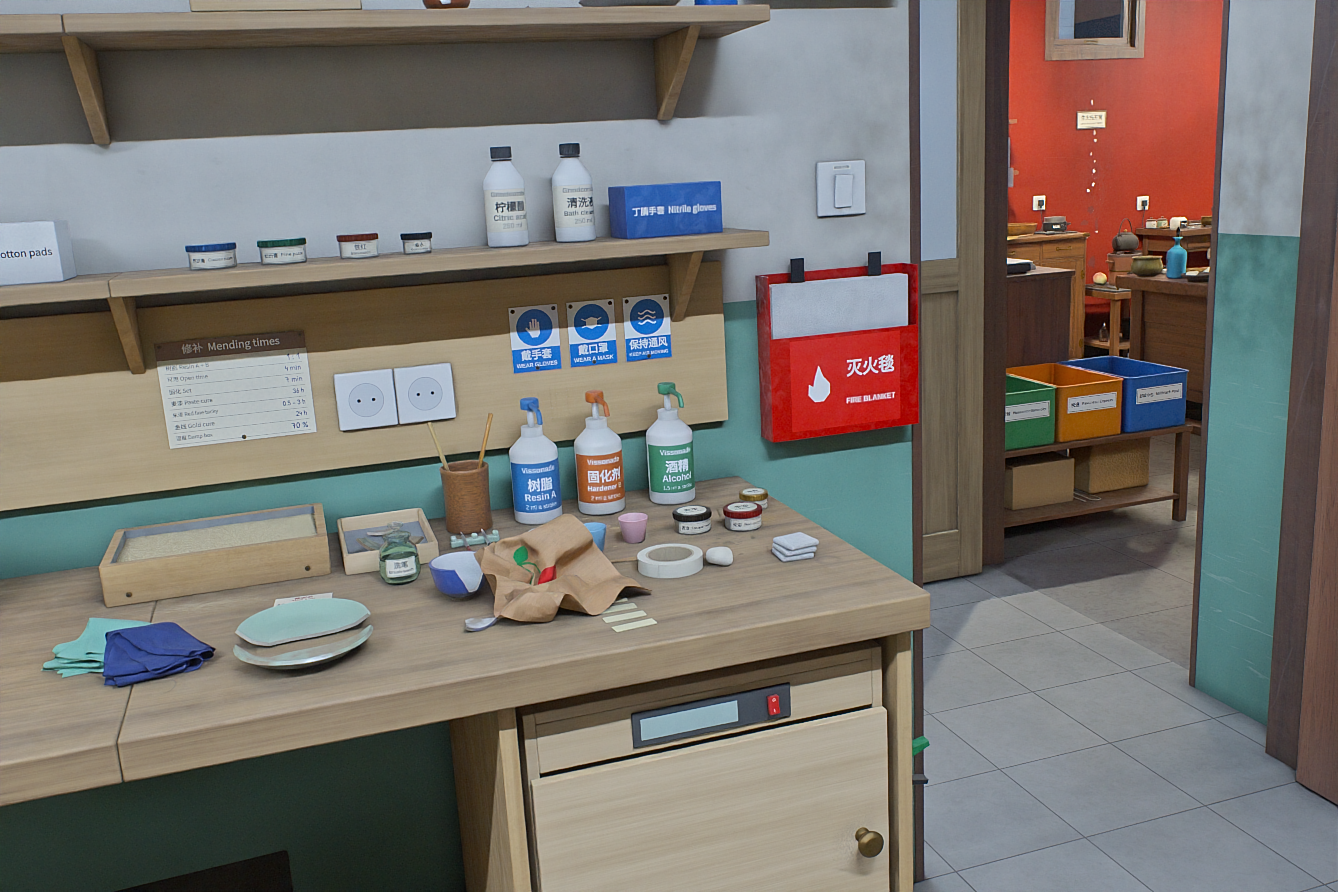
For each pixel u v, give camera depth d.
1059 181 7.351
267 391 1.672
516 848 1.309
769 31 1.823
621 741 1.347
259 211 1.642
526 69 1.718
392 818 1.884
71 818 1.725
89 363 1.593
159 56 1.564
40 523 1.632
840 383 1.927
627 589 1.449
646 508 1.791
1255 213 2.612
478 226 1.741
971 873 2.266
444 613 1.403
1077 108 7.288
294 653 1.289
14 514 1.619
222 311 1.634
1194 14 7.421
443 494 1.805
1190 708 2.874
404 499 1.788
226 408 1.659
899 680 1.428
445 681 1.214
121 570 1.482
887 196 1.943
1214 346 2.776
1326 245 2.327
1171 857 2.281
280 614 1.383
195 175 1.607
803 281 1.899
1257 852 2.282
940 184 3.533
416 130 1.687
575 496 1.874
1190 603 3.524
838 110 1.885
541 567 1.433
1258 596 2.741
